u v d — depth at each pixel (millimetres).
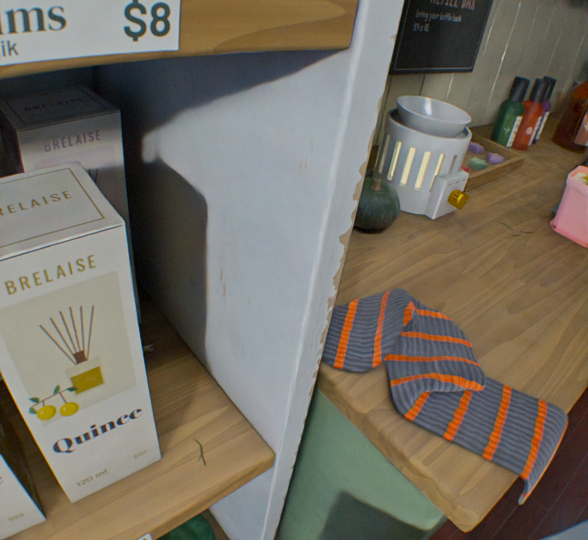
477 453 311
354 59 169
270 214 247
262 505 424
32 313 191
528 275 509
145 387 271
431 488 297
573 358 406
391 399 345
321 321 267
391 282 462
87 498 295
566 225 593
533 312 455
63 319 204
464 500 283
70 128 287
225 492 329
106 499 297
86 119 292
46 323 199
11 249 172
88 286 204
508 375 379
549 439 326
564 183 766
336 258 239
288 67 198
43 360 209
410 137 526
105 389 249
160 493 308
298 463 477
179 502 305
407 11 608
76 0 98
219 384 396
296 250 239
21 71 100
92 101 314
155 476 318
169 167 331
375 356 365
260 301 287
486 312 445
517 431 327
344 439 387
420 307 430
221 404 378
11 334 189
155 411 363
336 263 242
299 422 336
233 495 491
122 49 113
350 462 393
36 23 95
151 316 447
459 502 282
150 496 305
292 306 260
